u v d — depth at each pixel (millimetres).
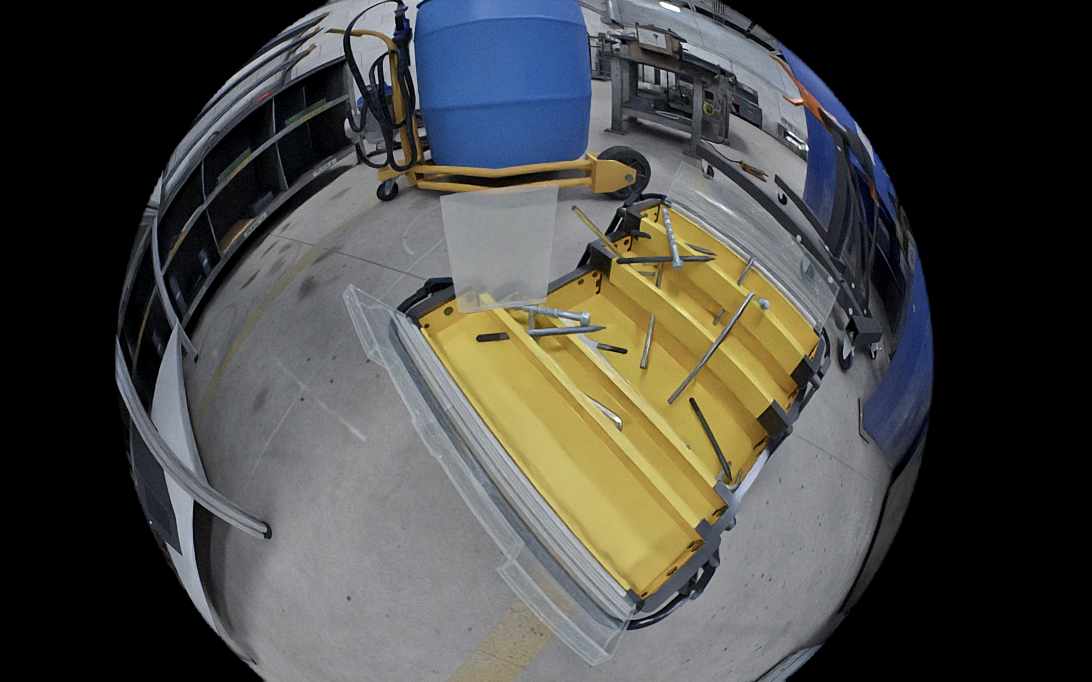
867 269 388
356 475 466
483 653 302
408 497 449
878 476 254
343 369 583
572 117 690
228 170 540
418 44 437
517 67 504
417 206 911
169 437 227
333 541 397
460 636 321
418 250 771
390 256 770
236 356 633
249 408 538
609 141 1229
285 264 841
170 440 224
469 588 370
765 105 3408
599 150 1140
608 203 860
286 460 474
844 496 318
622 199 865
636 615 326
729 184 1041
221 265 795
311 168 1121
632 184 838
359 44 860
